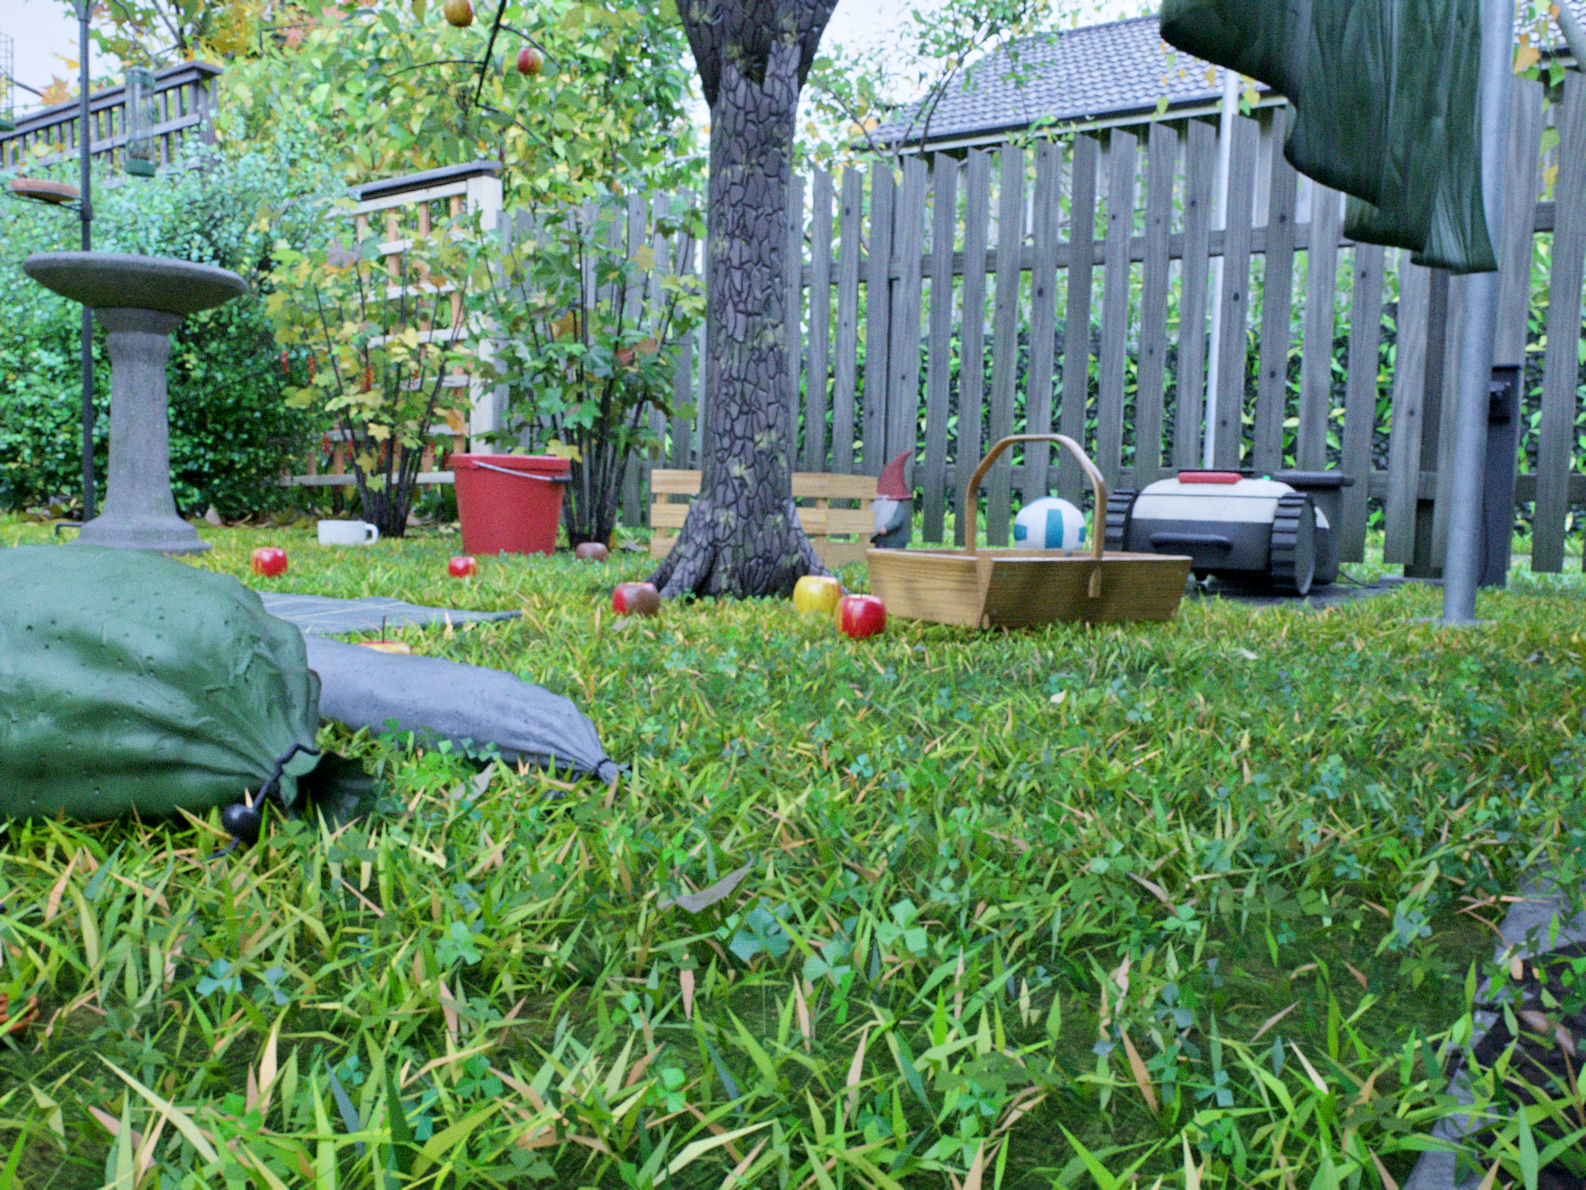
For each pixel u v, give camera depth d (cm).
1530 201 320.7
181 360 464.1
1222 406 362.9
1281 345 353.7
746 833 68.8
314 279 392.1
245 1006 40.2
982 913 59.9
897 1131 37.1
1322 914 53.5
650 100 580.1
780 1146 35.8
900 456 393.7
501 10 307.8
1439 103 145.2
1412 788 80.1
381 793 65.7
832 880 57.5
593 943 47.9
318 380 428.4
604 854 60.1
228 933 45.9
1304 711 112.9
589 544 296.8
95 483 455.9
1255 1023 47.7
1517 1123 38.0
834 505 432.7
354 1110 36.1
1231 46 84.5
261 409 496.7
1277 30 86.8
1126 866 59.6
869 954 54.0
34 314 447.4
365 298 444.4
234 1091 40.3
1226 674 136.0
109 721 62.0
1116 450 380.0
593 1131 38.3
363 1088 37.9
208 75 613.3
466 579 226.6
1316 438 350.0
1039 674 134.5
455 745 84.8
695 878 63.5
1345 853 71.7
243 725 63.2
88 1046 39.5
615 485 384.9
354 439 430.0
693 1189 35.5
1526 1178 35.4
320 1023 45.3
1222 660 150.0
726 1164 36.9
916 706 107.6
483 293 361.6
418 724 86.6
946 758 92.8
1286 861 70.5
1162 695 111.8
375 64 315.3
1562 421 319.0
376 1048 40.8
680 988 47.7
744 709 101.3
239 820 59.0
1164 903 56.9
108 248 441.5
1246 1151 38.4
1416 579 340.0
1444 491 333.8
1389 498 340.9
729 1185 31.4
